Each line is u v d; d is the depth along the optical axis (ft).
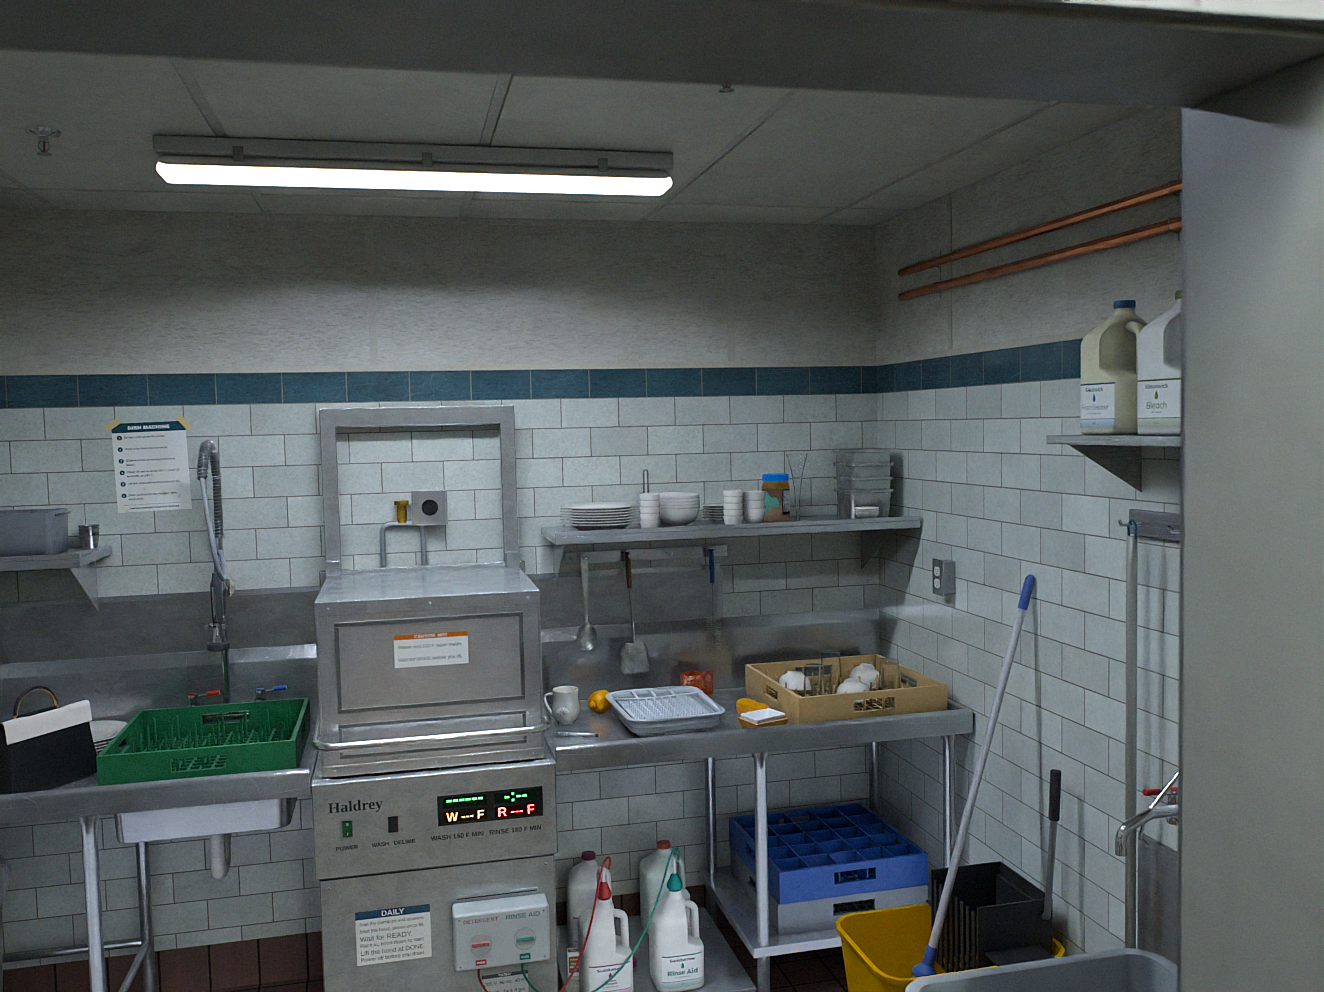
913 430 12.279
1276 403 2.507
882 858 11.356
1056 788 9.410
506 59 2.272
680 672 12.705
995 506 10.647
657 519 11.530
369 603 9.834
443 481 12.066
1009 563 10.440
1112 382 7.851
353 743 9.614
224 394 11.501
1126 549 8.378
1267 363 2.528
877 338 13.105
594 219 12.218
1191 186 2.746
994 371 10.575
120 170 9.468
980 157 9.707
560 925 12.360
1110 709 9.021
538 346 12.222
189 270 11.357
